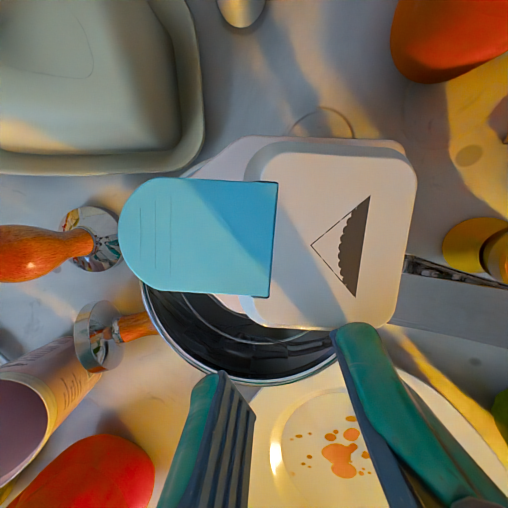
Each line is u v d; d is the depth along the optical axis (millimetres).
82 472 243
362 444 261
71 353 250
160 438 288
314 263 91
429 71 190
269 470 265
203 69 222
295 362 152
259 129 226
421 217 226
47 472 252
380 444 56
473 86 210
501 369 243
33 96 177
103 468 251
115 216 245
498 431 252
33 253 173
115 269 259
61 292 268
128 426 288
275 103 221
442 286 132
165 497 71
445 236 226
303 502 274
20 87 177
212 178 118
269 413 253
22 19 171
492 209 222
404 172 86
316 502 275
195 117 216
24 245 171
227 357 160
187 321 167
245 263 90
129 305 265
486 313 133
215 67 221
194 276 90
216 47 218
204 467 73
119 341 230
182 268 90
